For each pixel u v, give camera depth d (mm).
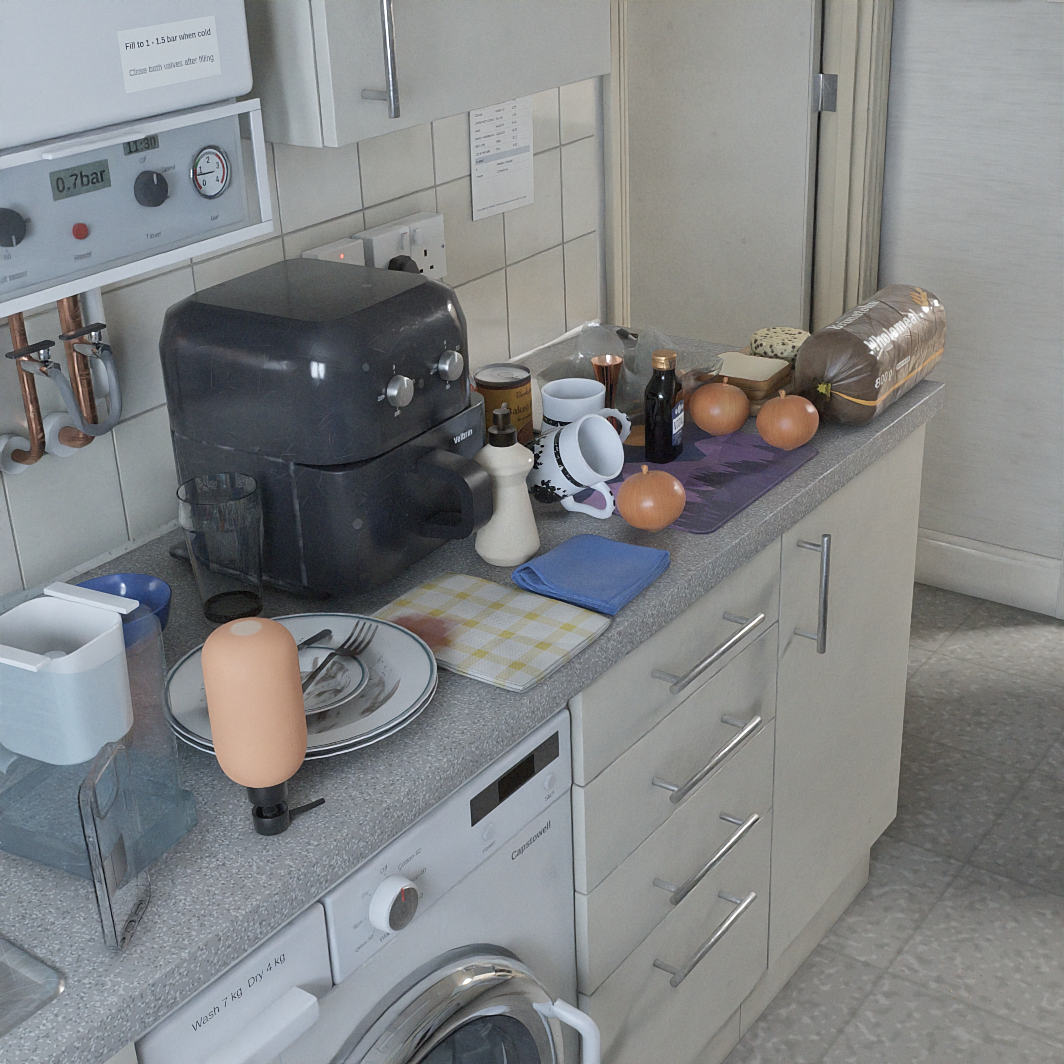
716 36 3299
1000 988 2405
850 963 2469
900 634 2381
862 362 2034
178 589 1724
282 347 1558
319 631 1566
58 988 1137
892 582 2302
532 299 2385
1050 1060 2265
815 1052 2297
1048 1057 2271
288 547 1655
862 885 2630
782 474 1948
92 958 1170
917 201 3315
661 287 3605
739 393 2036
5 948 1178
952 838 2752
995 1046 2295
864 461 2044
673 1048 2022
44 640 1286
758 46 3256
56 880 1258
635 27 3393
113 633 1222
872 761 2406
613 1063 1883
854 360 2035
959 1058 2276
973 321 3339
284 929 1324
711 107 3367
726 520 1830
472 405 1738
